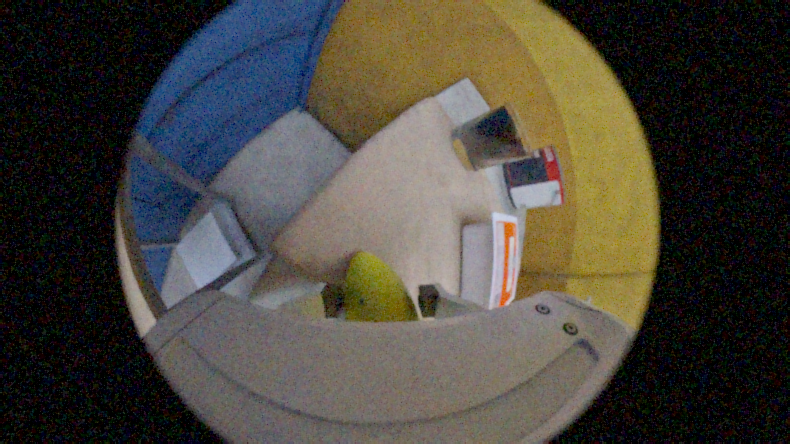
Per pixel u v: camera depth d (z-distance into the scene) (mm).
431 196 177
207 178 487
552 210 497
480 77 315
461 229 205
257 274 688
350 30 306
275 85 471
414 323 51
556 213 488
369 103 632
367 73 488
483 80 319
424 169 175
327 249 115
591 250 400
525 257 856
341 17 244
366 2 171
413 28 251
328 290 87
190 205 430
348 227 125
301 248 104
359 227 131
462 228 207
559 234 541
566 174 345
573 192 359
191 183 236
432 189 179
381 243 140
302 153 859
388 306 83
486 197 259
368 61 433
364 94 595
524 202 300
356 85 564
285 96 624
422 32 256
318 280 110
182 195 334
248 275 657
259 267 699
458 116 241
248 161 675
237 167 637
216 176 559
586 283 472
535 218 602
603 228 285
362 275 97
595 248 370
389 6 181
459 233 202
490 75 290
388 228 145
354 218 128
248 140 650
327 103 733
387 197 147
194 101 138
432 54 322
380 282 93
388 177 148
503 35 142
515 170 287
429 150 183
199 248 362
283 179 798
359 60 438
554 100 205
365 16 236
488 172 279
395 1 157
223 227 479
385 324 50
